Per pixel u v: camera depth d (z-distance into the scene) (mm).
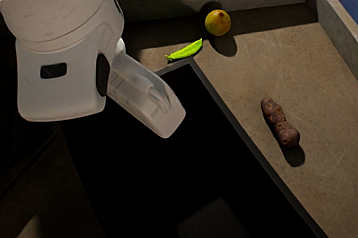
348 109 546
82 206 327
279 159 444
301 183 420
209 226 340
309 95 553
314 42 670
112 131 383
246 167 336
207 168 400
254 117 493
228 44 608
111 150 386
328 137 491
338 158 463
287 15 723
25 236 268
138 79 226
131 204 339
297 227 279
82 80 189
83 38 202
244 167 341
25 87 183
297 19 720
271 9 727
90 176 262
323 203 400
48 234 284
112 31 226
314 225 262
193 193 369
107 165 369
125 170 371
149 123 244
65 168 358
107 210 259
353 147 484
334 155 466
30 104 178
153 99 227
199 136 435
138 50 545
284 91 548
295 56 624
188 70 396
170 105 239
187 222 338
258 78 559
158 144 411
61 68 190
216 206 362
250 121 486
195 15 651
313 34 690
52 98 181
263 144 458
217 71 550
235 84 537
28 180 328
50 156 364
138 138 410
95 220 319
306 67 606
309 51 644
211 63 561
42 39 185
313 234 258
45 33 182
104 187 346
